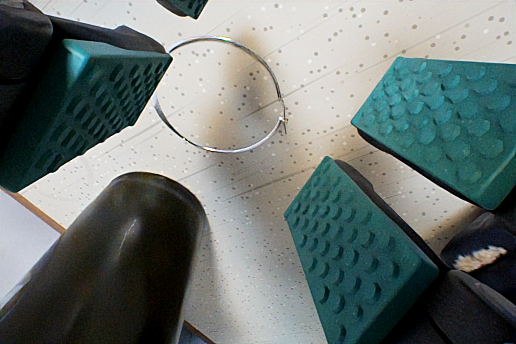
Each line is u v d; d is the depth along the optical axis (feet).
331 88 0.458
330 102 0.471
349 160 0.523
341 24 0.407
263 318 0.863
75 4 0.454
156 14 0.442
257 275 0.754
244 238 0.684
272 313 0.840
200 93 0.501
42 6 0.464
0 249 0.735
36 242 0.798
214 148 0.558
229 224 0.667
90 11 0.456
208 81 0.486
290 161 0.546
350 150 0.512
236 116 0.513
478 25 0.381
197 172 0.598
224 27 0.435
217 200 0.632
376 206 0.202
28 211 0.810
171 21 0.443
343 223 0.214
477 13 0.374
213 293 0.835
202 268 0.777
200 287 0.829
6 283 0.720
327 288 0.192
